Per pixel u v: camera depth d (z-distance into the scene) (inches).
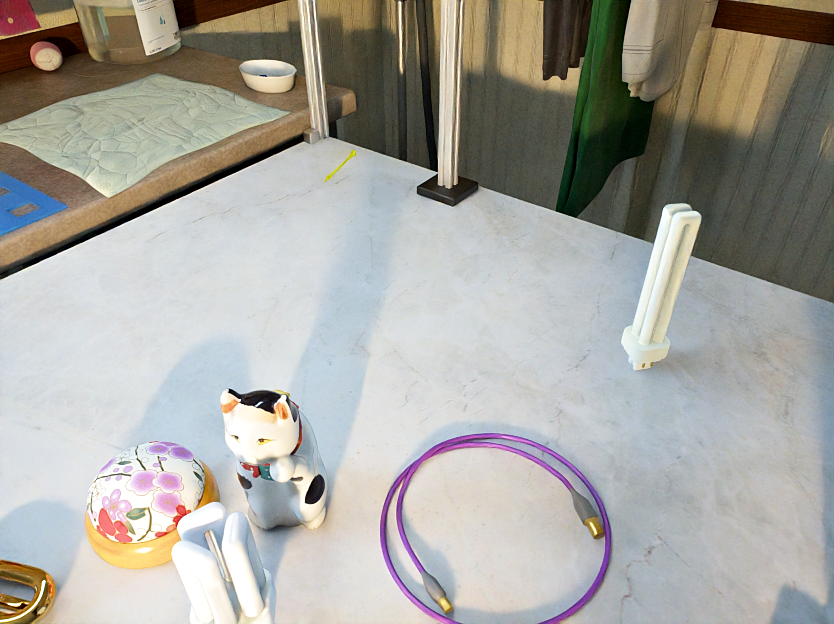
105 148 36.66
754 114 59.84
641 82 48.59
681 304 25.81
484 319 25.06
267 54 67.11
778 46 56.00
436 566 16.86
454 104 30.15
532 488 18.80
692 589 16.36
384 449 19.95
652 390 21.98
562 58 48.57
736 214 65.48
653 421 20.86
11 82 45.69
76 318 25.12
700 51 59.88
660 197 69.43
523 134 75.64
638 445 20.07
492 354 23.44
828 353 23.48
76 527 17.79
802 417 21.00
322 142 38.47
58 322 24.93
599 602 16.09
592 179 55.22
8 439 20.28
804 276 64.55
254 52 65.66
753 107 59.59
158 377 22.50
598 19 45.53
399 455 19.77
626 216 73.00
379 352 23.53
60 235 30.80
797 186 60.74
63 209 31.07
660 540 17.46
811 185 59.98
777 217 63.24
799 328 24.61
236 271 27.68
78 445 20.09
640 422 20.83
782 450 19.91
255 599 13.63
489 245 29.33
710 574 16.68
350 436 20.37
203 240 29.69
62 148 36.62
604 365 22.97
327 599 16.16
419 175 34.97
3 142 37.40
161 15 48.51
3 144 37.18
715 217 66.94
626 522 17.90
